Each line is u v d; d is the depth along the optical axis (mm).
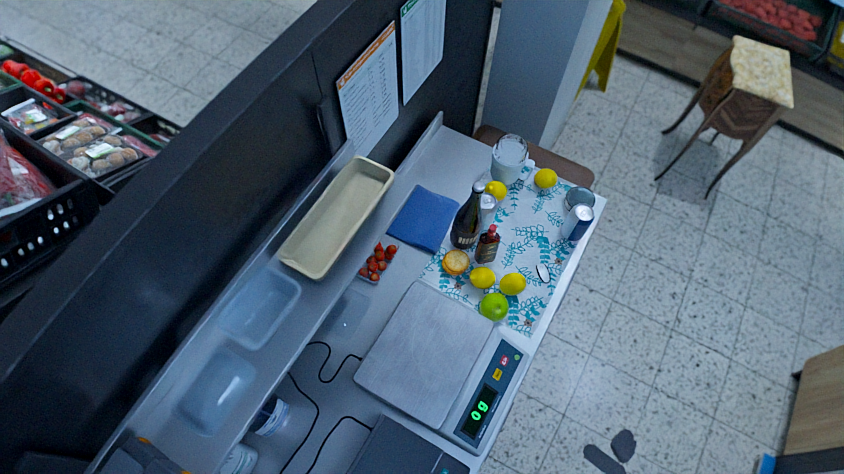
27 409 593
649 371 2091
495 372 1121
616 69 2939
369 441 983
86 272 598
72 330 615
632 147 2659
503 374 1131
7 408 560
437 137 1532
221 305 868
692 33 2578
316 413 1145
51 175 834
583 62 2087
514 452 1936
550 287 1300
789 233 2424
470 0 1363
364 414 1146
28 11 3214
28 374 573
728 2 2389
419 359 1094
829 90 2377
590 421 1993
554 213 1407
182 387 839
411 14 1060
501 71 1790
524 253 1346
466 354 1100
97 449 773
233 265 914
